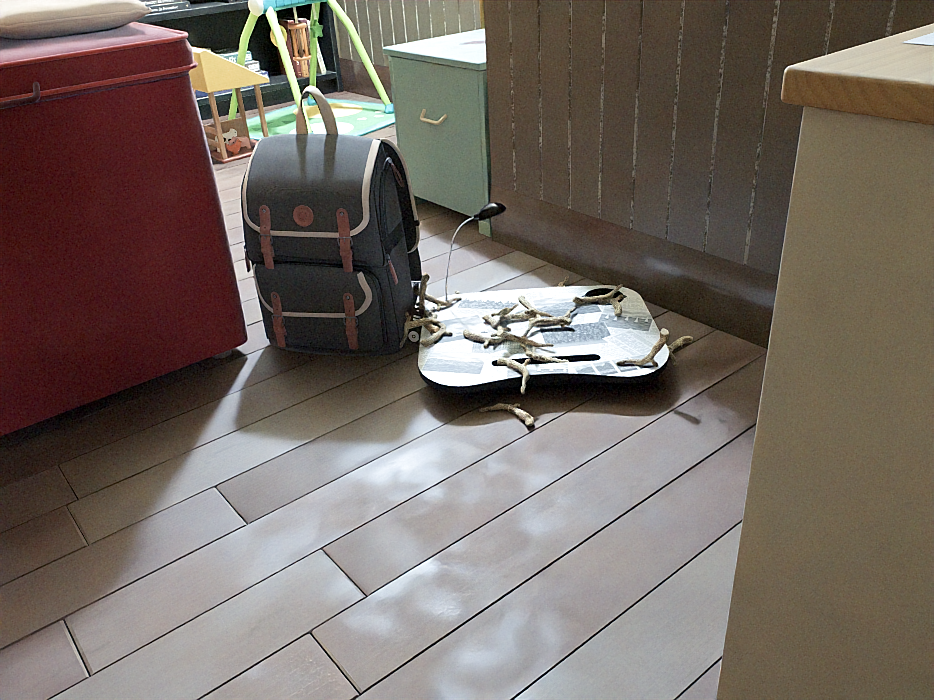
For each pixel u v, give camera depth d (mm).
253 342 1745
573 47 1705
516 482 1274
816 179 489
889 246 469
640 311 1639
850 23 1245
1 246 1308
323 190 1494
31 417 1443
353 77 3923
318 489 1290
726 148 1499
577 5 1656
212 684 976
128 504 1288
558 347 1531
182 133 1429
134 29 1404
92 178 1359
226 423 1472
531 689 942
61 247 1367
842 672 616
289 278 1566
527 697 933
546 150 1884
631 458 1309
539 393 1496
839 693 627
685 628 1005
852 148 465
